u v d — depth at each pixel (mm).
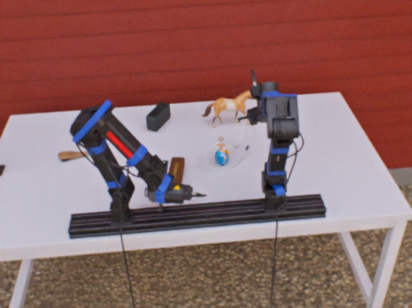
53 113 2212
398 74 2432
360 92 2463
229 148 1957
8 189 1794
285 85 2407
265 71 2350
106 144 1442
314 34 2258
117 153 1953
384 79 2439
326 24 2240
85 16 2116
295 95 1366
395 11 2227
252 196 1724
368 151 1914
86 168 1880
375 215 1630
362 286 2034
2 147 2009
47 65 2231
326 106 2191
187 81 2341
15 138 2059
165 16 2147
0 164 1917
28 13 2079
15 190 1788
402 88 2473
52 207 1709
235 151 1940
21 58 2194
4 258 1602
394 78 2441
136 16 2136
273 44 2276
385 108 2534
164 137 2033
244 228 1604
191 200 1717
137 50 2222
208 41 2231
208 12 2155
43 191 1779
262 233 1640
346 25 2250
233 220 1605
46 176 1848
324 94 2276
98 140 1408
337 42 2298
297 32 2246
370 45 2321
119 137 1380
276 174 1521
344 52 2327
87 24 2134
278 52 2297
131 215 1598
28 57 2194
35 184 1812
